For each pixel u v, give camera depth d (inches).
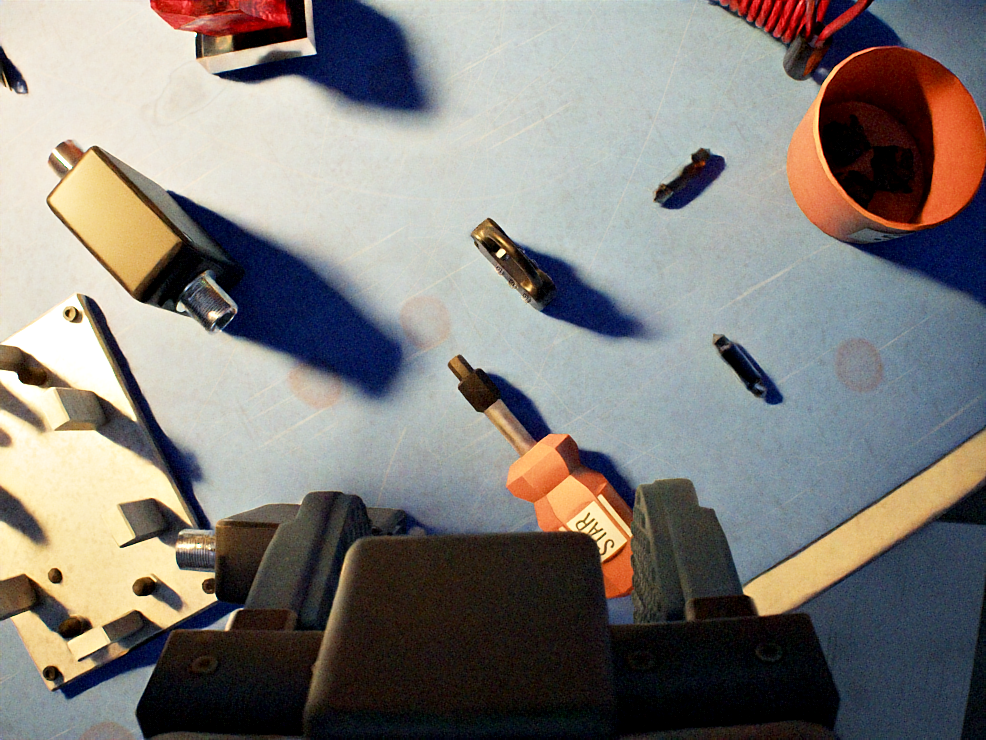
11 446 15.74
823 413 15.43
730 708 4.60
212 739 4.58
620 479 15.53
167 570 15.49
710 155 15.51
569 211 15.82
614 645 5.14
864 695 21.93
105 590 15.52
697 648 5.05
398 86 16.08
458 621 4.10
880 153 15.25
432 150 15.99
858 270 15.53
